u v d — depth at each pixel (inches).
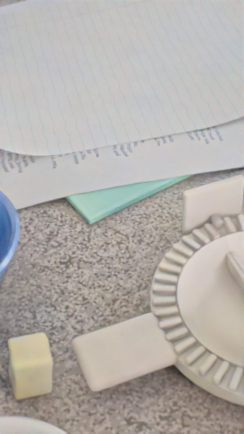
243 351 16.57
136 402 15.89
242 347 16.65
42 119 22.73
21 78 24.36
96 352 15.82
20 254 19.09
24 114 22.94
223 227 18.50
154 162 21.16
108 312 17.65
